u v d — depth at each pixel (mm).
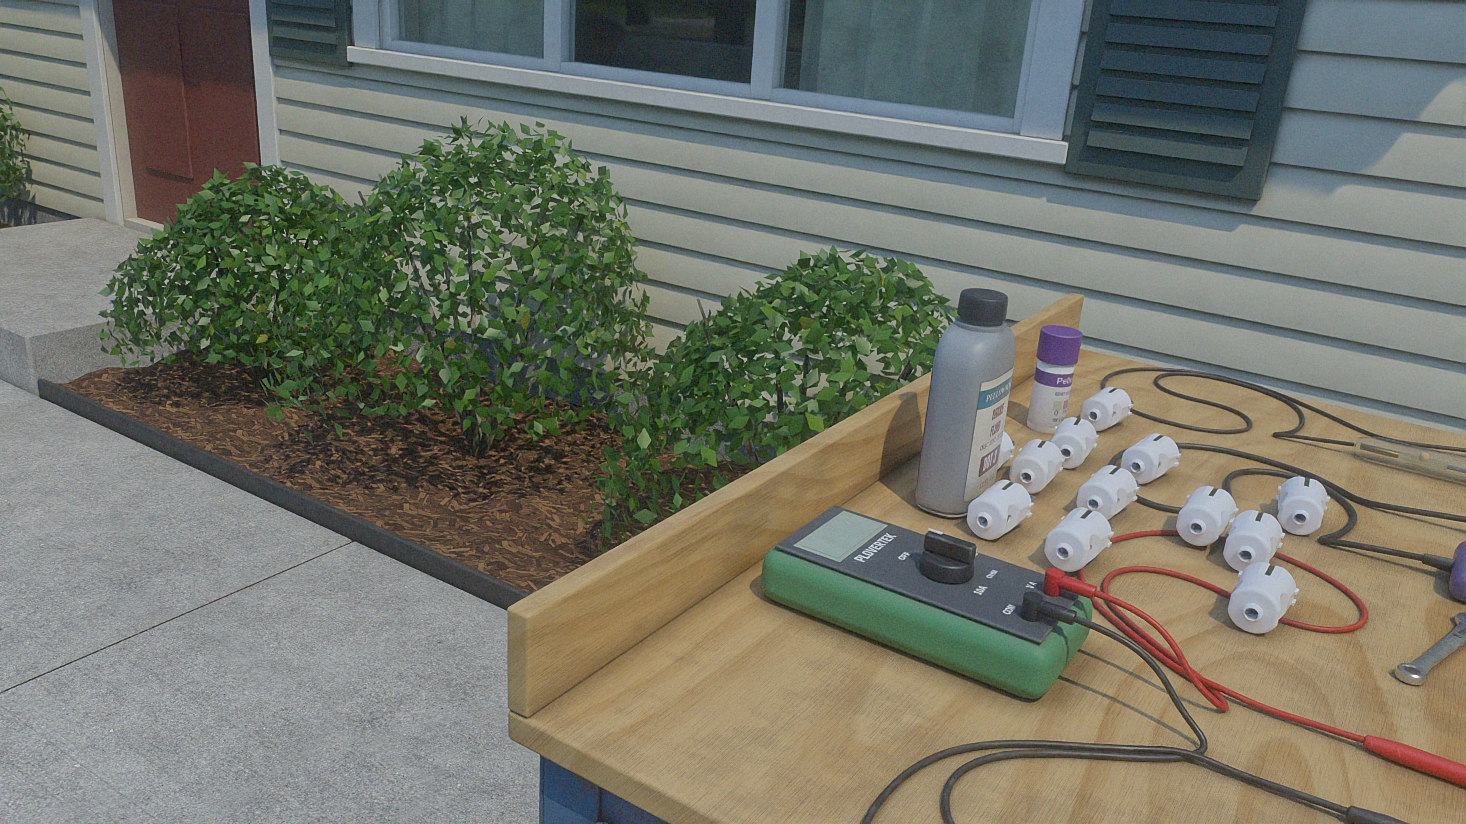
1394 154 2048
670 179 2941
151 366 3460
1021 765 572
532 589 2342
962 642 630
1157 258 2331
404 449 2984
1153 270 2333
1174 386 1165
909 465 924
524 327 2547
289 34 3562
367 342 2457
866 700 615
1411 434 1077
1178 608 733
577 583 591
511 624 566
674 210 2970
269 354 3050
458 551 2453
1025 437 1001
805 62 2902
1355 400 2196
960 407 801
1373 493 935
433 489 2758
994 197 2478
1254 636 706
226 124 3993
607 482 2172
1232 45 2119
